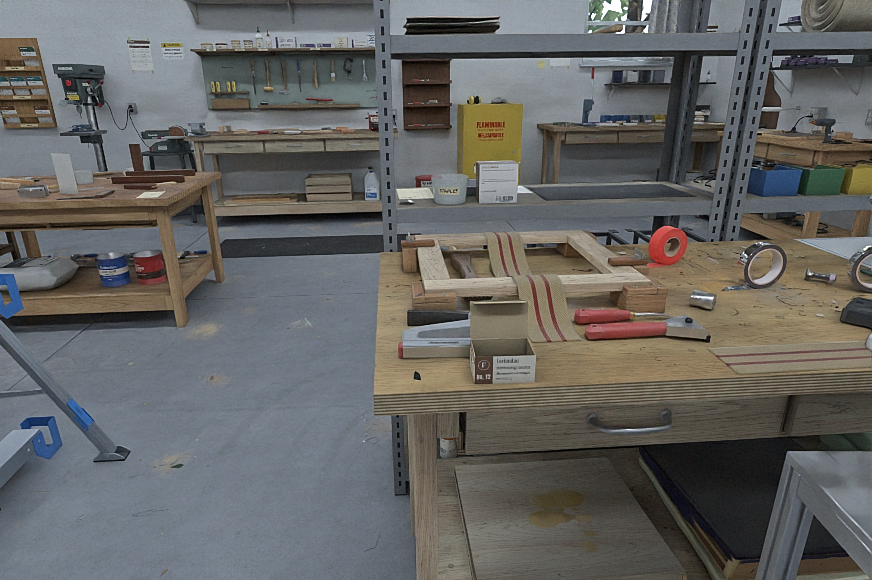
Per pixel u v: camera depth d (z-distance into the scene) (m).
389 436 2.159
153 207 2.933
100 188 3.177
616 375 0.857
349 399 2.420
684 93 1.767
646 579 1.198
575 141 5.524
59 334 3.108
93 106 5.402
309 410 2.341
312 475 1.947
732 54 1.761
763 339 0.971
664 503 1.487
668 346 0.950
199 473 1.965
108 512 1.788
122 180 3.329
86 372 2.683
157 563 1.593
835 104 4.394
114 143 5.765
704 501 1.385
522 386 0.830
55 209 2.900
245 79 5.628
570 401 0.842
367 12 5.518
